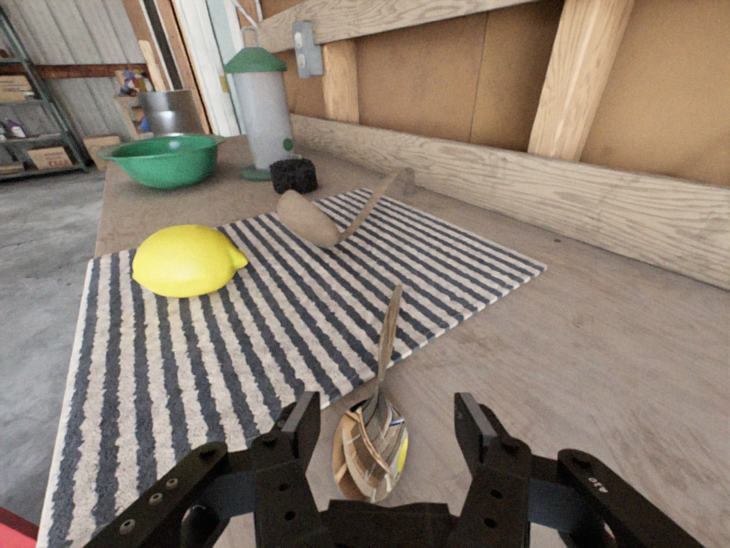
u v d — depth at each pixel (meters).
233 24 1.103
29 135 4.107
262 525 0.065
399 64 0.670
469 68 0.541
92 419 0.204
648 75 0.364
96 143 4.245
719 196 0.276
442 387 0.219
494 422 0.121
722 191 0.273
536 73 0.458
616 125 0.403
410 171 0.534
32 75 3.646
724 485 0.163
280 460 0.093
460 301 0.292
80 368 0.242
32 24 3.932
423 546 0.066
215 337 0.266
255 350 0.251
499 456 0.093
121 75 3.967
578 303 0.288
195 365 0.241
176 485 0.083
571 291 0.304
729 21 0.306
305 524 0.065
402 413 0.204
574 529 0.087
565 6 0.337
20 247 2.401
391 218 0.462
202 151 0.621
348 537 0.068
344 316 0.281
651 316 0.270
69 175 4.242
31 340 1.517
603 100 0.405
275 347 0.253
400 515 0.073
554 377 0.222
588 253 0.361
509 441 0.098
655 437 0.185
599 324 0.264
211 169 0.673
